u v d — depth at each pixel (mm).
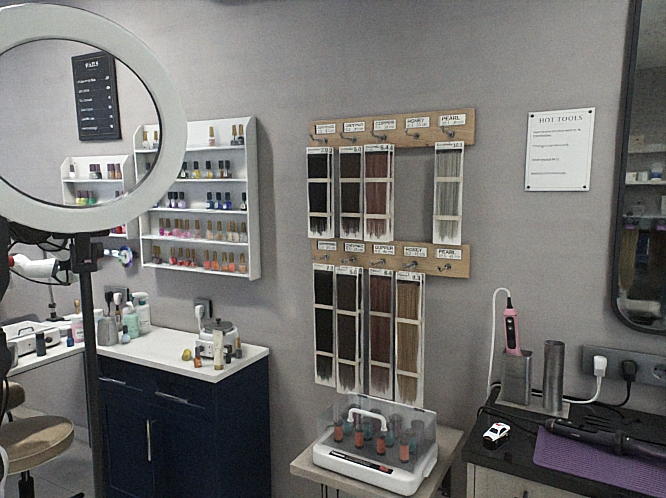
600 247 1403
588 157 1385
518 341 1430
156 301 2354
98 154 2422
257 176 1959
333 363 1851
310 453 1540
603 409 1402
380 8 1630
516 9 1433
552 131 1420
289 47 1818
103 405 2110
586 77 1369
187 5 2029
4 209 780
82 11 747
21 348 1975
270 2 1834
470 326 1615
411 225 1671
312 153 1738
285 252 1945
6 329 2088
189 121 2106
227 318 2143
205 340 1907
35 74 2578
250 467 1978
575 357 1472
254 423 1983
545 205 1458
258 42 1882
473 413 1648
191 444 1880
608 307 1413
